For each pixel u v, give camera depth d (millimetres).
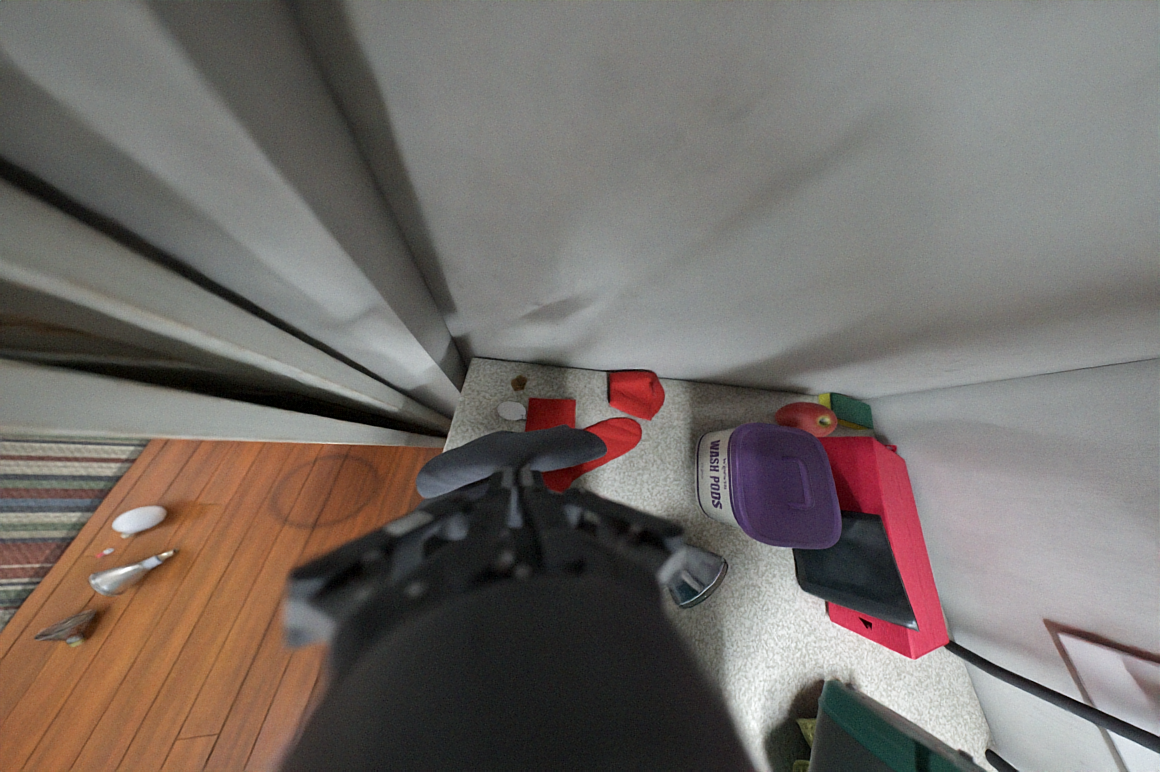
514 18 79
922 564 358
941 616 343
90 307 113
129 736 667
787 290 200
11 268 88
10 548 737
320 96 94
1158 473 273
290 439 209
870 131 103
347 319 186
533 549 96
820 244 156
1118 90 89
